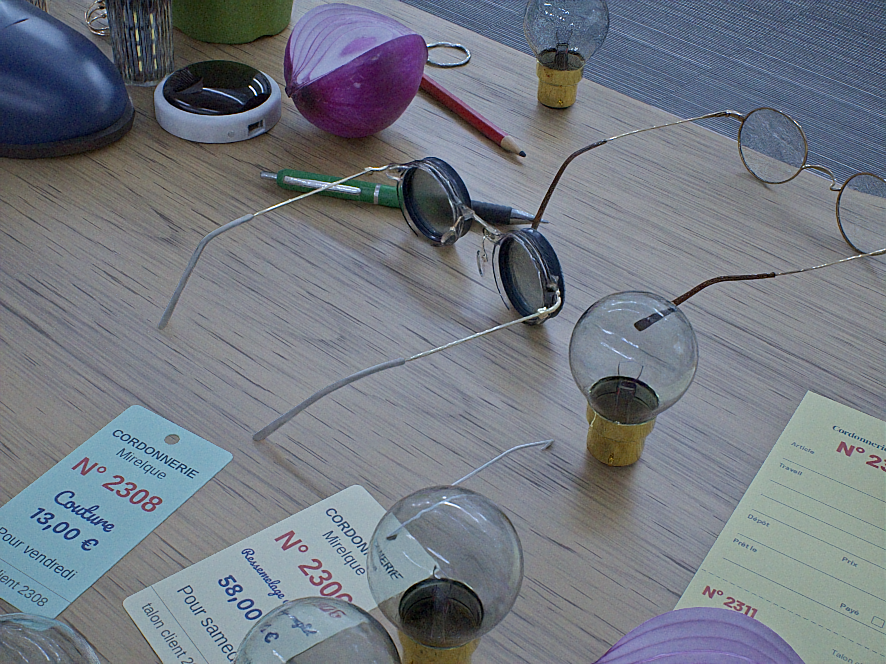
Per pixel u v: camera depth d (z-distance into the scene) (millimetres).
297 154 633
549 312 499
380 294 545
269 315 529
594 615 414
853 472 467
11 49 606
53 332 512
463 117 668
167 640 396
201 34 720
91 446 461
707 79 2898
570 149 653
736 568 426
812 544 437
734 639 341
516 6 3156
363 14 643
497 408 491
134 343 510
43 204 585
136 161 619
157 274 547
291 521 438
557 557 433
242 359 506
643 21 3129
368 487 454
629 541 440
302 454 465
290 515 441
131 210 585
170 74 664
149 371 497
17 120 603
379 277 555
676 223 603
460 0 3165
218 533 432
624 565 432
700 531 446
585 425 486
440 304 542
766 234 600
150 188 601
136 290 537
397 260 566
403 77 613
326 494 450
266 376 498
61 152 612
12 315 519
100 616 402
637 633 348
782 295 562
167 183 605
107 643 394
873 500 456
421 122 666
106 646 393
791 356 528
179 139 638
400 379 502
